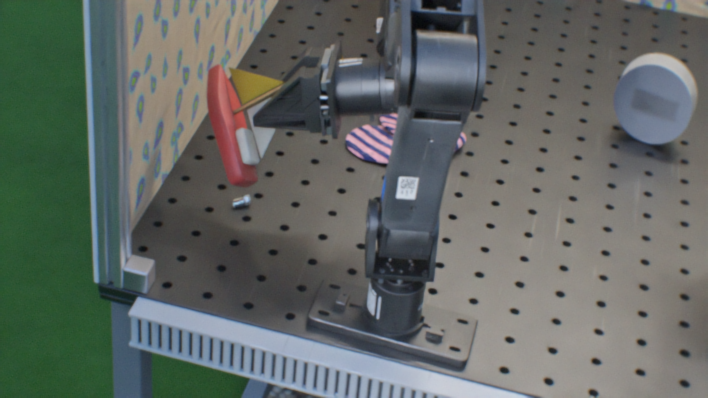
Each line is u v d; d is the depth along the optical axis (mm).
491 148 1678
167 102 1495
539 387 1303
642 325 1403
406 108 1106
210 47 1637
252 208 1512
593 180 1638
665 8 2091
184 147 1604
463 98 1062
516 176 1628
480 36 1066
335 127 1389
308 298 1384
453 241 1498
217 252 1436
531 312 1403
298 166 1597
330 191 1558
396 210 1241
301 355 1312
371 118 1420
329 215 1516
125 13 1212
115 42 1204
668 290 1461
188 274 1398
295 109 1424
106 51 1220
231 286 1388
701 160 1706
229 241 1455
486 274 1452
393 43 1232
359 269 1436
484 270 1457
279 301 1375
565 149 1694
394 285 1310
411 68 1067
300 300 1380
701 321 1420
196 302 1360
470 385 1300
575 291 1442
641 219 1575
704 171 1683
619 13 2060
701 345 1385
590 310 1416
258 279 1413
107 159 1288
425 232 1280
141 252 1422
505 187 1604
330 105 1376
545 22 2005
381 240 1287
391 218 1250
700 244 1543
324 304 1362
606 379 1324
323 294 1376
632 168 1672
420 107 1075
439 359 1319
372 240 1287
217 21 1648
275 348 1317
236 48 1772
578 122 1757
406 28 1063
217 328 1334
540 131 1727
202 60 1611
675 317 1421
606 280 1474
